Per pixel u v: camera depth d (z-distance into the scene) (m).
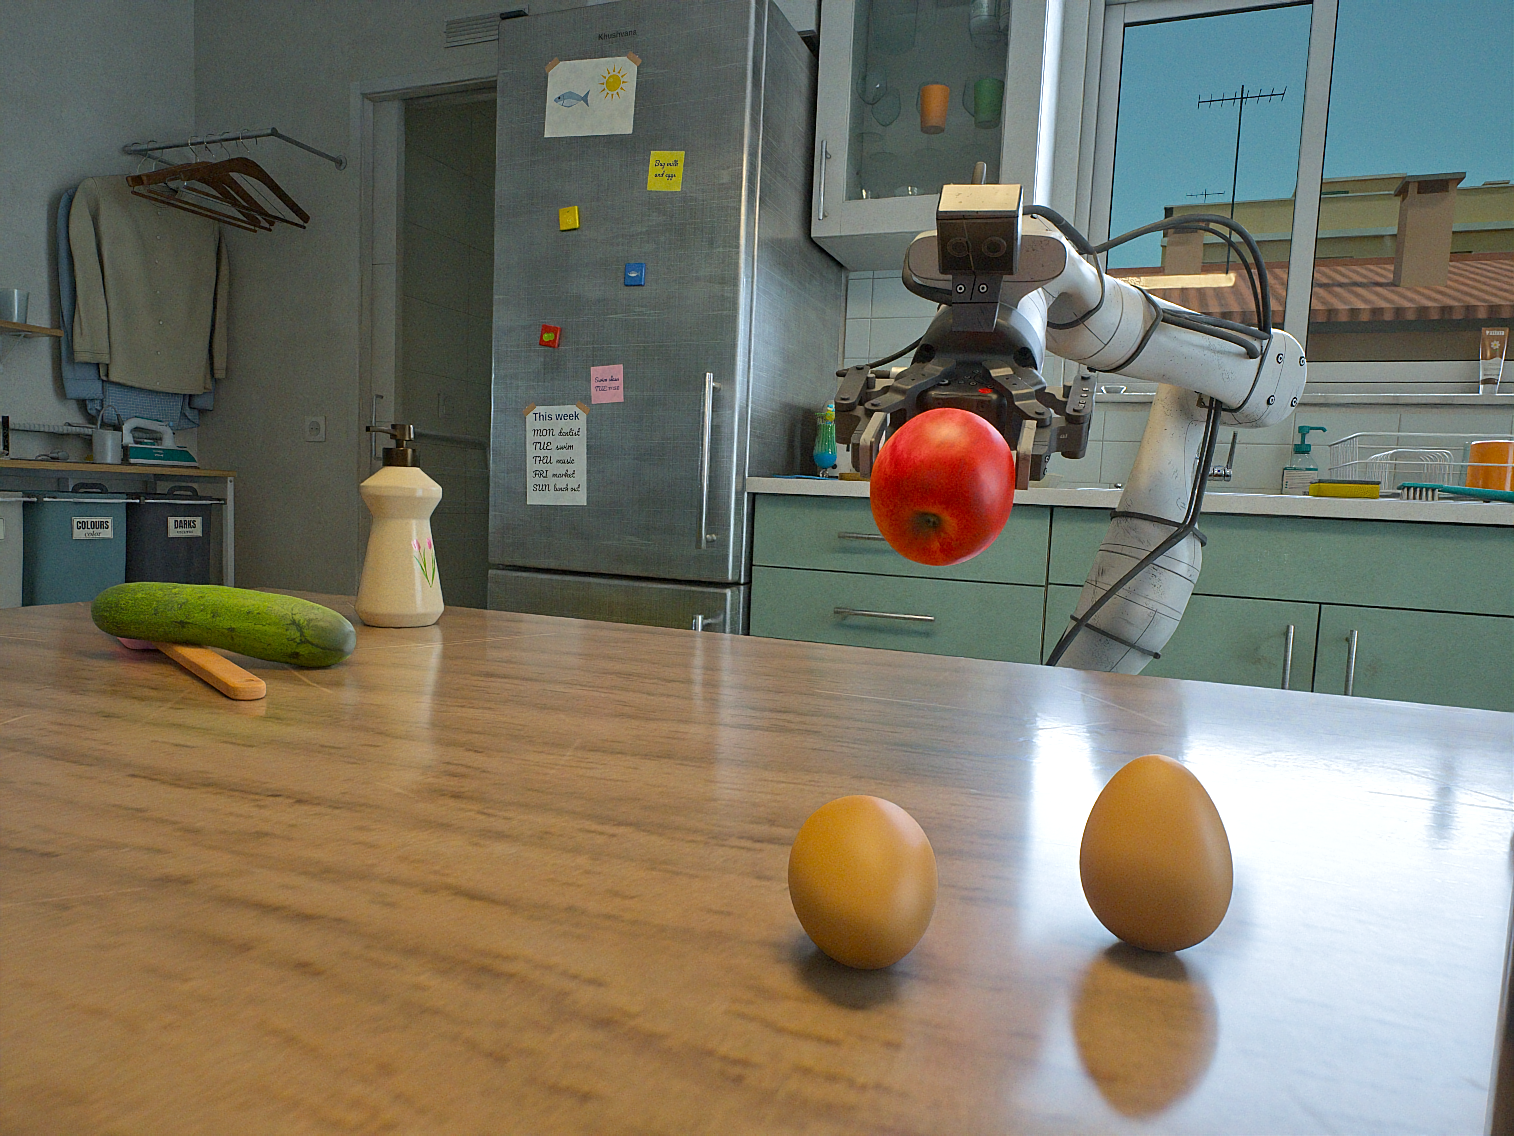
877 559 1.909
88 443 3.028
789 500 1.968
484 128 3.635
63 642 0.688
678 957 0.261
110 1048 0.209
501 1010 0.231
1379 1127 0.201
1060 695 0.659
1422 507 1.537
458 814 0.367
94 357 2.871
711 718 0.544
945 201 0.500
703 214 1.899
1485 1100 0.212
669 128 1.913
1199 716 0.610
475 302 3.660
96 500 2.654
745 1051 0.218
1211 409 0.858
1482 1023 0.246
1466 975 0.272
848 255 2.318
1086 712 0.607
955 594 1.857
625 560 2.014
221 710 0.511
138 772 0.400
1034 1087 0.210
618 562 2.020
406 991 0.238
